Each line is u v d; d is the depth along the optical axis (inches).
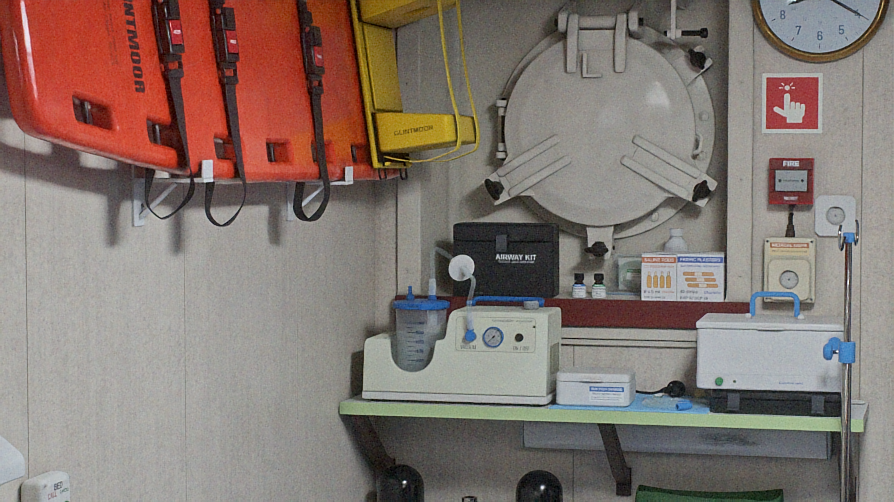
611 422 165.58
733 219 172.87
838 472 172.52
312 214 163.44
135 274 128.83
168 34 122.62
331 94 155.73
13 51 105.63
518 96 181.78
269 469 154.21
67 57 110.27
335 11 159.64
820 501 173.01
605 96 178.92
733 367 163.49
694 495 173.60
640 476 176.48
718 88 181.62
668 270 175.29
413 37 178.42
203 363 140.54
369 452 176.99
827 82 170.87
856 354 171.61
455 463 180.26
